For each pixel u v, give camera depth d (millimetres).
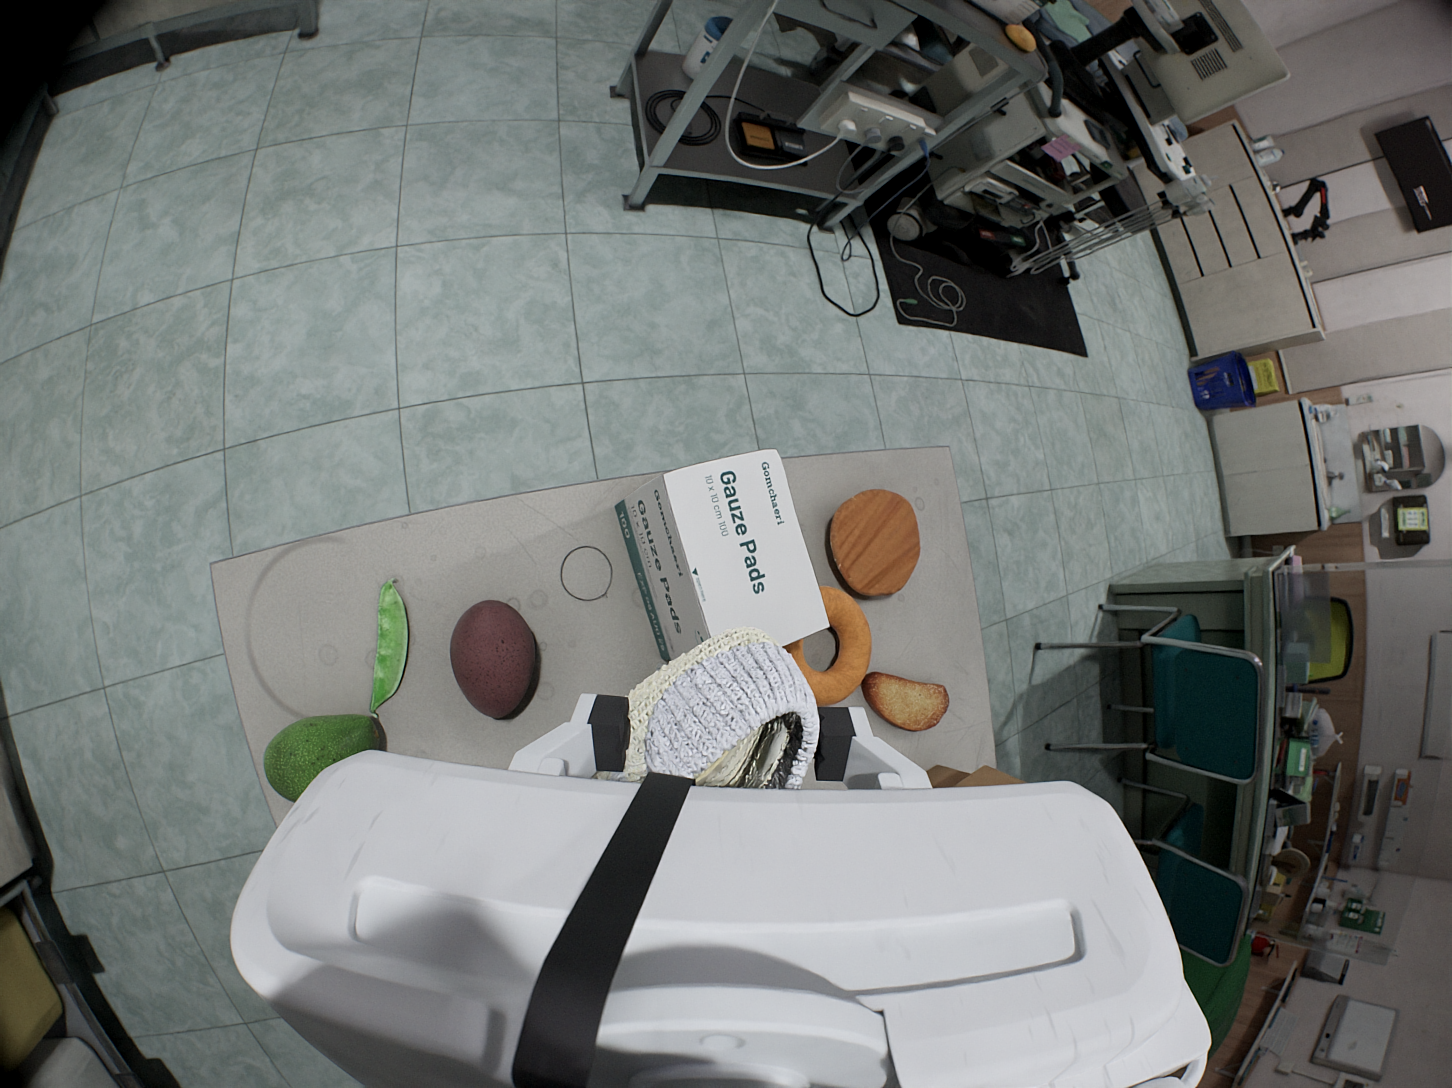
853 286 1509
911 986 85
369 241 864
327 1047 58
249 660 283
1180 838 1711
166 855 633
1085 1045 70
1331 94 1523
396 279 909
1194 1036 76
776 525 366
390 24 764
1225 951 1344
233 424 748
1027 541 1870
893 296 1582
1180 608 1930
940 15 621
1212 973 1632
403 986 59
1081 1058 69
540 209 1059
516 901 89
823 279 1456
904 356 1598
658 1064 69
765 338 1361
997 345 1835
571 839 105
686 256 1250
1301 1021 1753
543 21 989
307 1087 706
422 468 969
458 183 952
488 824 104
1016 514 1841
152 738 646
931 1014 77
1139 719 2182
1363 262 1913
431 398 971
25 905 332
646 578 411
